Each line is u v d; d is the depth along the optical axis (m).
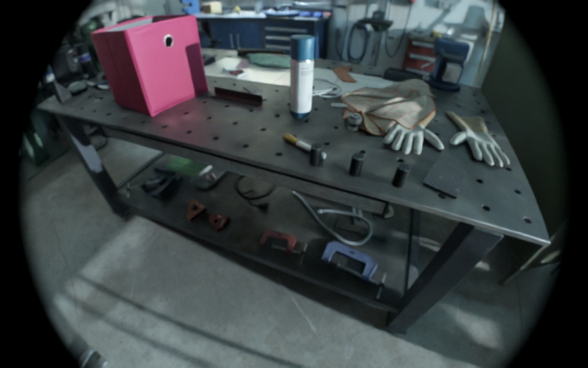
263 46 2.714
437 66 0.981
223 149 0.640
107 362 0.906
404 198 0.511
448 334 1.045
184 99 0.874
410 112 0.784
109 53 0.701
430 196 0.517
